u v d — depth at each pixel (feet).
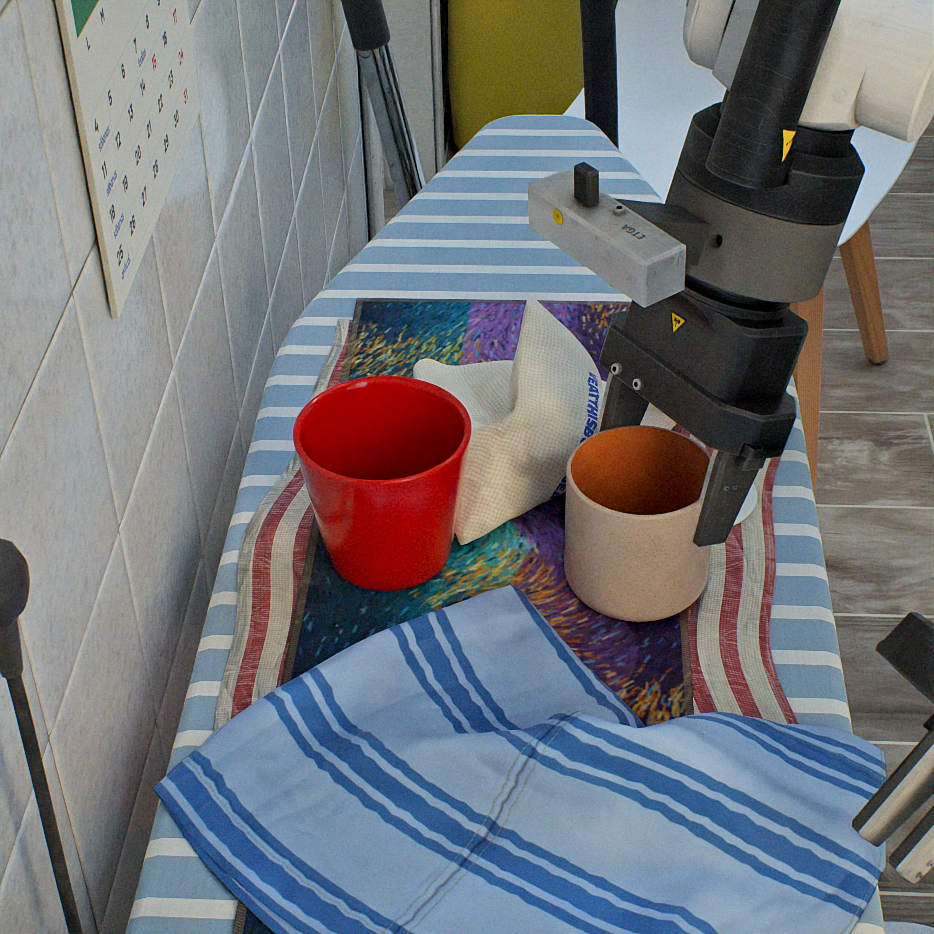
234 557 3.201
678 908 2.510
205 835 2.670
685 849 2.608
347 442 3.162
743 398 2.781
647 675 2.927
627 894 2.559
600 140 4.471
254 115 4.210
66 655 2.691
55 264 2.597
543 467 3.191
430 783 2.674
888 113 2.539
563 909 2.540
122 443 3.012
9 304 2.384
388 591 3.109
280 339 4.673
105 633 2.924
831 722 2.840
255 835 2.663
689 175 2.689
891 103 2.523
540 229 2.667
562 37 9.742
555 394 3.232
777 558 3.165
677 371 2.829
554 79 9.910
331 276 5.663
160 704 3.342
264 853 2.635
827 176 2.609
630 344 2.906
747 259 2.661
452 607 2.975
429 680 2.904
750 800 2.581
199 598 3.679
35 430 2.513
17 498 2.436
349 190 6.081
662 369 2.850
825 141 2.619
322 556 3.189
